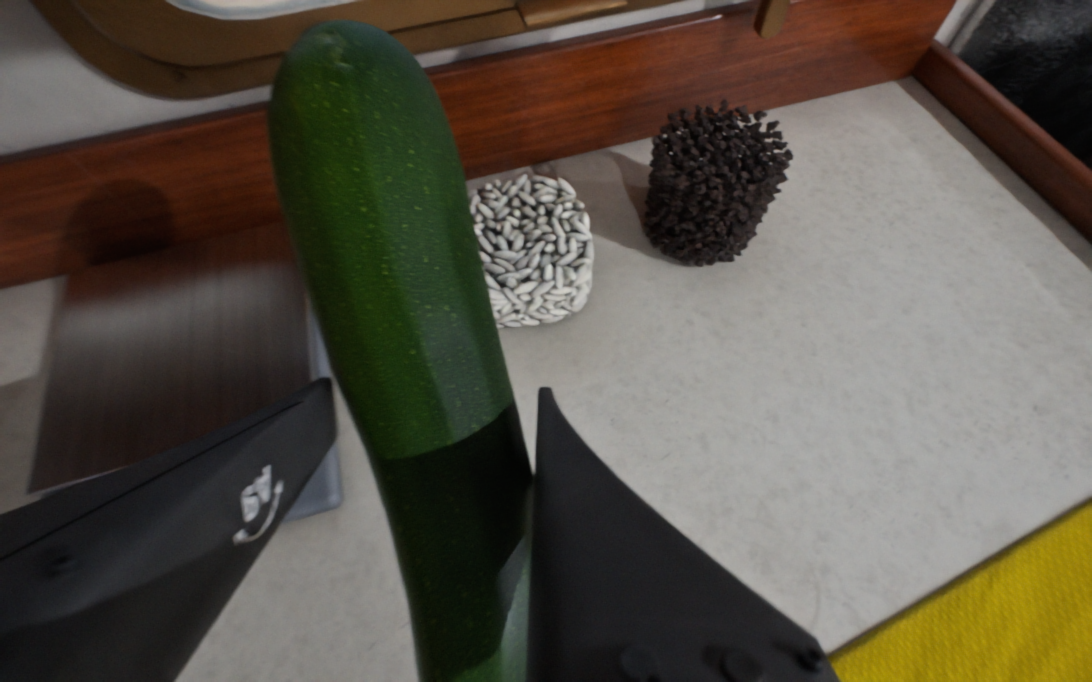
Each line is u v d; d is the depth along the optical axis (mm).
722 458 294
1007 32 438
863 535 272
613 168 410
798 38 384
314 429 127
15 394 327
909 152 409
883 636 248
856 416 304
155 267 343
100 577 67
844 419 304
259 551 104
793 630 62
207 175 339
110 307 328
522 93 356
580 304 334
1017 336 327
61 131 303
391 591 266
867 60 422
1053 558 262
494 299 305
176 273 340
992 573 260
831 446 296
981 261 356
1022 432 297
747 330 335
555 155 410
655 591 67
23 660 57
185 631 82
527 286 304
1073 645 243
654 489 287
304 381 299
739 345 329
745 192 315
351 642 255
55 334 348
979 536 271
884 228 372
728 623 62
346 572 271
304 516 277
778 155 307
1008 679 237
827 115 433
